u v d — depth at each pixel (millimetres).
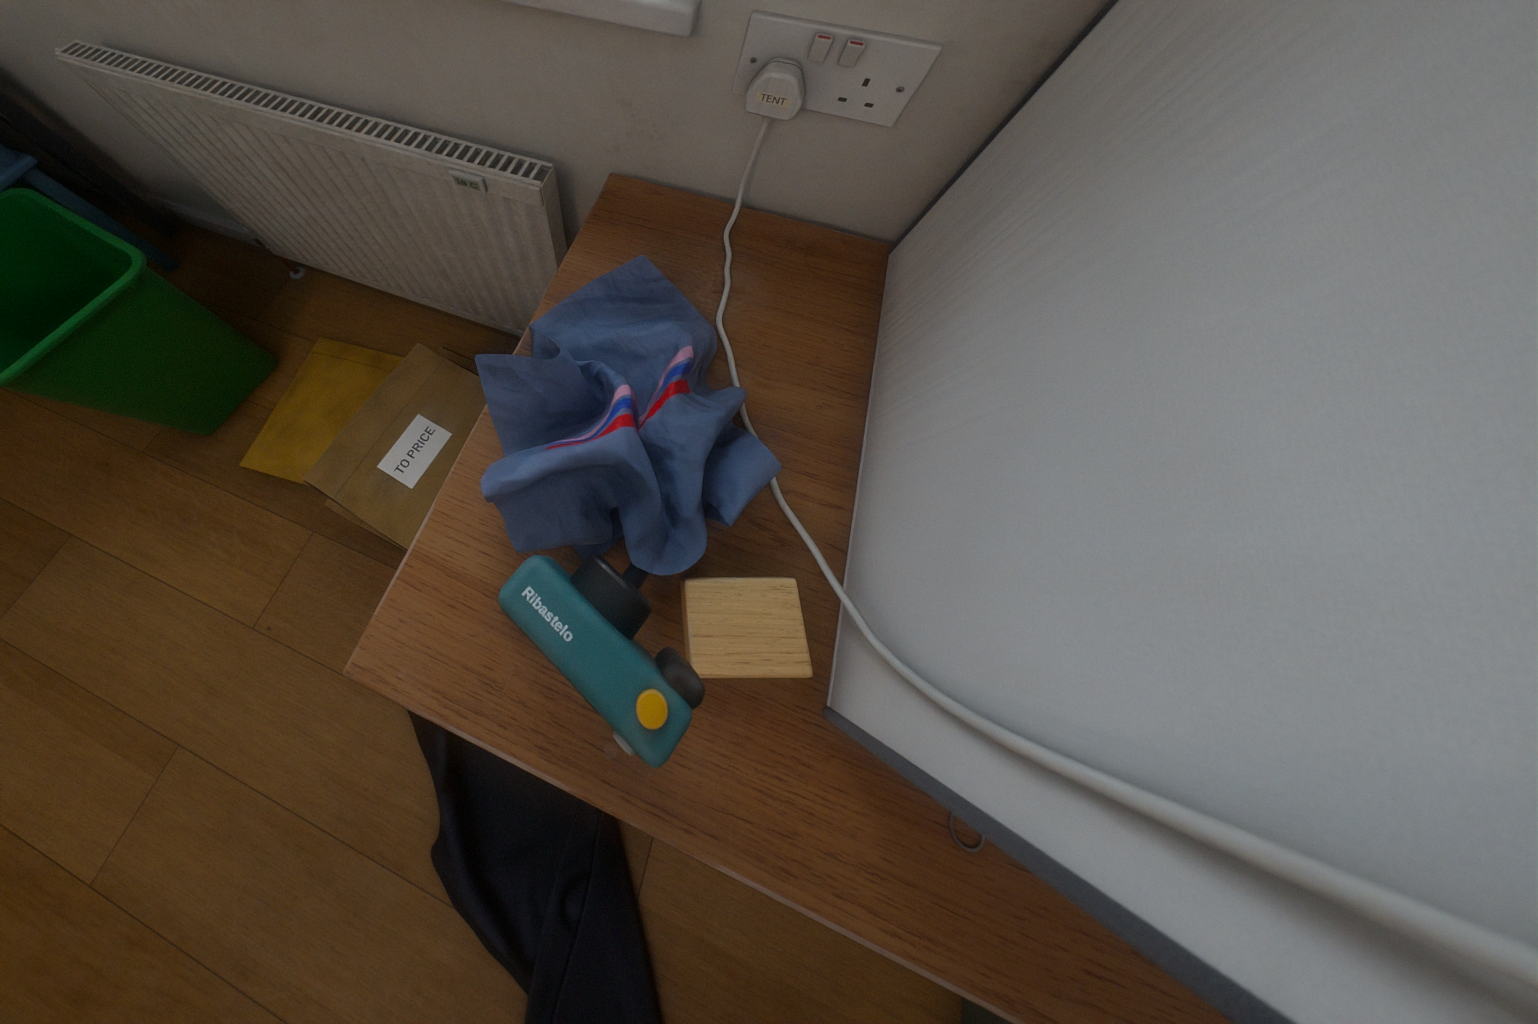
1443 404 123
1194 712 151
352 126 702
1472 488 115
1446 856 102
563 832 848
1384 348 137
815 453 456
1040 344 271
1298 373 154
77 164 1260
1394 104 153
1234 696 143
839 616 389
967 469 296
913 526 332
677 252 573
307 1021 756
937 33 394
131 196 1395
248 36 700
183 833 863
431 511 436
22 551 1093
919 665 279
